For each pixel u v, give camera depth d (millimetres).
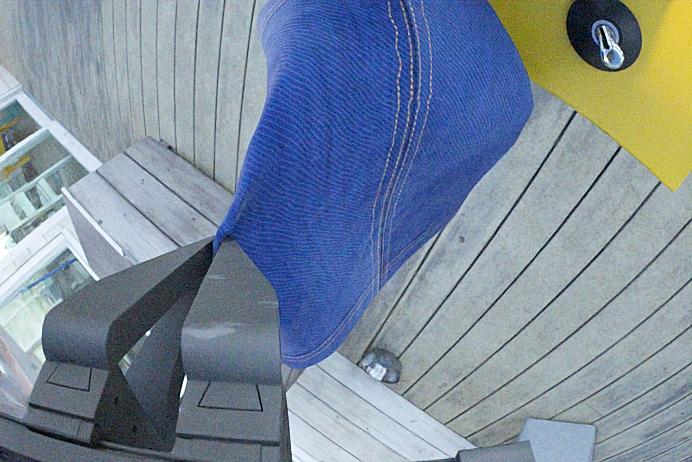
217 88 1470
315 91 134
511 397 1579
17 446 55
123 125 2073
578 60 193
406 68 146
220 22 1238
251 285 96
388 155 169
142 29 1474
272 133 131
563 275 1107
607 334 1112
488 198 1118
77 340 71
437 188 229
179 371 112
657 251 857
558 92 214
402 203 216
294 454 1778
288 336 191
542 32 196
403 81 148
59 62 2144
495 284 1289
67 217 2224
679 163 183
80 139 2623
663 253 847
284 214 155
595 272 1028
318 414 1928
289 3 142
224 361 73
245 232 147
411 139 169
